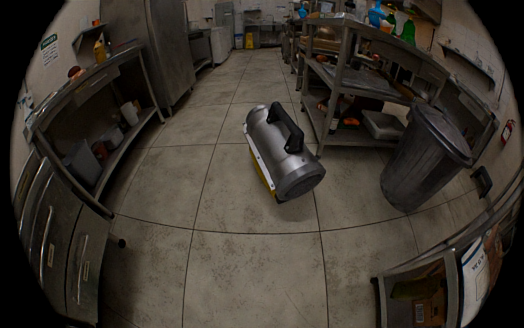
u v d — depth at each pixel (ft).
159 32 2.774
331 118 2.638
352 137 3.128
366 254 2.038
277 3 11.420
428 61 1.362
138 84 3.650
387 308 1.047
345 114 3.771
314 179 2.203
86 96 1.433
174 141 3.970
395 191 2.400
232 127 4.280
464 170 3.045
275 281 1.897
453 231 1.781
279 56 11.101
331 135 3.152
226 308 1.594
